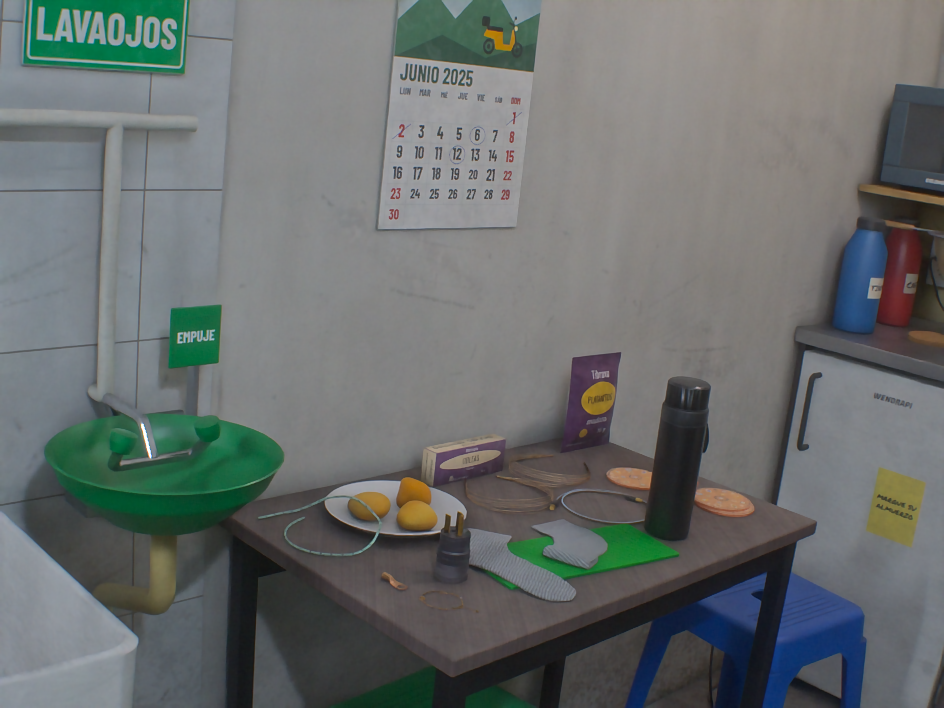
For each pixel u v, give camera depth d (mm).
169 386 1524
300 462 1726
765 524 1802
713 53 2196
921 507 2486
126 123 1337
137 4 1349
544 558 1577
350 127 1639
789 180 2501
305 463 1734
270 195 1572
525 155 1903
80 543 1483
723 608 2139
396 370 1818
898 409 2510
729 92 2264
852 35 2550
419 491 1676
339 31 1583
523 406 2055
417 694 1728
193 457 1367
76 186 1361
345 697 1918
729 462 2611
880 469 2553
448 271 1845
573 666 2374
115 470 1295
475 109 1794
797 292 2642
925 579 2491
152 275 1465
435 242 1810
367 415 1799
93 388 1424
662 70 2099
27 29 1262
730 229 2382
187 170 1463
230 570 1681
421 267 1802
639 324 2238
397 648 1979
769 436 2714
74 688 928
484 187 1849
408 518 1606
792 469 2725
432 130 1743
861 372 2570
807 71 2450
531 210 1945
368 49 1626
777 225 2509
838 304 2688
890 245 2799
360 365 1763
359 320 1740
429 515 1613
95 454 1366
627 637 2493
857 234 2647
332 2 1563
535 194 1942
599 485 1906
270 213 1580
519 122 1868
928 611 2490
